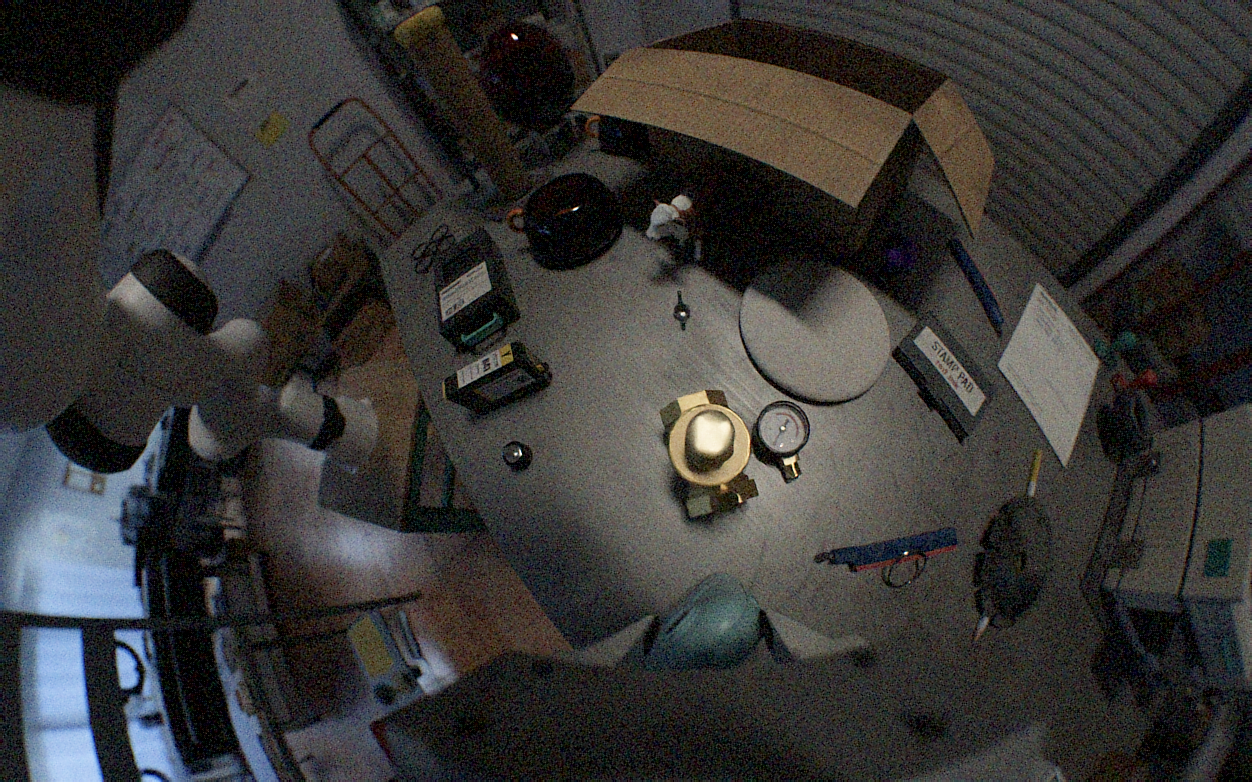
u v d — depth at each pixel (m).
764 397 0.261
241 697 0.231
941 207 0.283
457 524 0.670
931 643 0.149
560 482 0.273
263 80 0.494
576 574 0.243
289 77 0.577
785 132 0.169
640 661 0.114
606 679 0.066
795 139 0.165
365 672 0.766
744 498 0.190
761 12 0.883
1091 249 0.416
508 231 0.411
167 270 0.092
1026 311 0.210
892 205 0.286
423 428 0.611
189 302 0.117
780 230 0.316
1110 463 0.119
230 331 0.279
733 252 0.318
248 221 0.854
